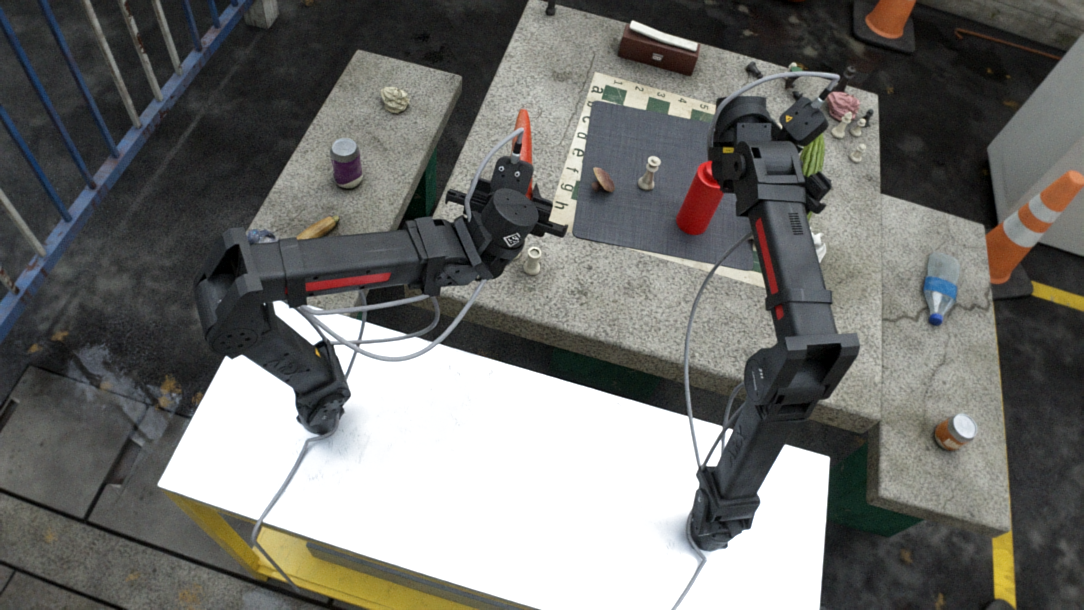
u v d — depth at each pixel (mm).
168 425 1801
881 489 1460
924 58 2937
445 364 1200
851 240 1411
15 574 1574
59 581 1580
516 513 1086
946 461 1507
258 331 797
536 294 1266
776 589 1067
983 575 1824
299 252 785
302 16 2640
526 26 1634
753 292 1320
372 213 1677
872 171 1519
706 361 1234
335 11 2673
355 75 1903
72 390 1817
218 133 2309
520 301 1256
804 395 817
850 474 1700
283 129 2345
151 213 2123
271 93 2423
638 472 1140
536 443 1147
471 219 896
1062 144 2155
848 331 1299
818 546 1107
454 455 1122
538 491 1107
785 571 1082
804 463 1177
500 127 1462
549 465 1130
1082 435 2077
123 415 1800
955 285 1726
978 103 2828
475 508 1083
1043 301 2329
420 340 1218
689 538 1077
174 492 1045
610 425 1176
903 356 1634
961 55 2984
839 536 1842
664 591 1049
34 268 1807
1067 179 1989
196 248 2078
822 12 3013
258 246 775
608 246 1337
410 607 1508
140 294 1981
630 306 1275
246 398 1131
